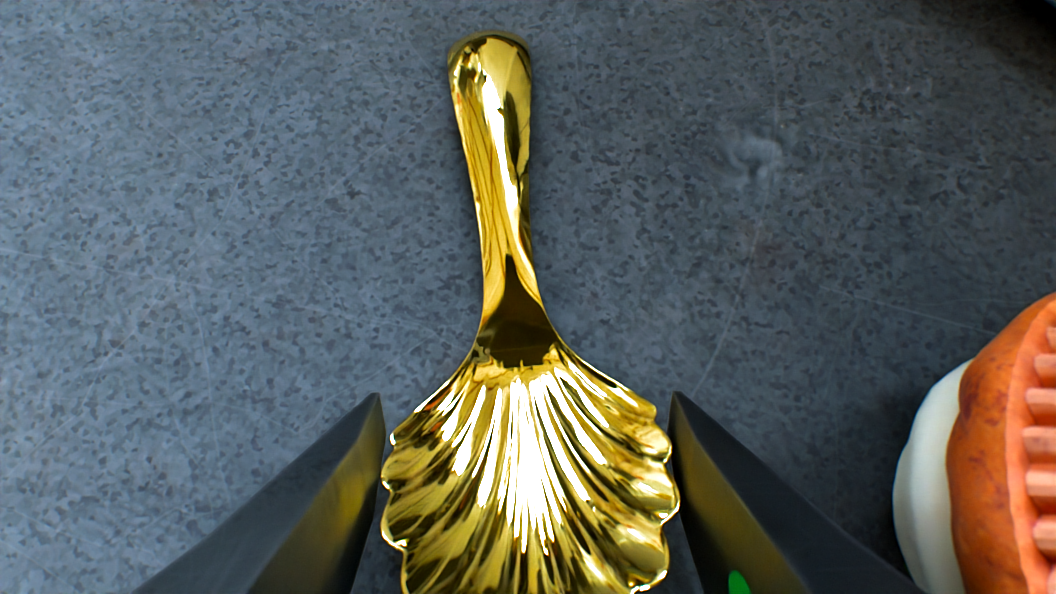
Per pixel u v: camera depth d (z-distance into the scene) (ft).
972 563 0.236
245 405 0.394
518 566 0.320
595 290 0.408
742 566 0.262
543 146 0.435
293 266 0.417
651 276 0.410
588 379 0.390
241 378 0.399
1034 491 0.221
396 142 0.438
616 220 0.420
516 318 0.391
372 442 0.333
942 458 0.277
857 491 0.373
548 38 0.456
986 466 0.234
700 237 0.415
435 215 0.424
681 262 0.411
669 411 0.388
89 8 0.472
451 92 0.421
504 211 0.388
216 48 0.461
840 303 0.402
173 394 0.397
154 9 0.471
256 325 0.407
